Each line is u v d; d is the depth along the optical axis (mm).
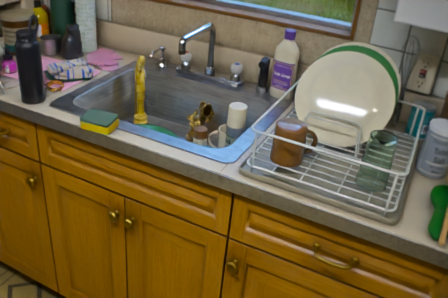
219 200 1230
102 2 1874
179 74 1697
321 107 1257
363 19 1415
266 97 1561
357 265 1110
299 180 1103
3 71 1642
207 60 1727
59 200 1593
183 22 1738
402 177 1183
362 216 1044
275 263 1231
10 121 1529
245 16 1600
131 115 1795
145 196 1364
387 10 1365
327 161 1175
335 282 1160
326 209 1061
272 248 1213
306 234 1148
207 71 1656
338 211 1056
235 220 1234
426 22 1128
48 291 2027
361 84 1226
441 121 1166
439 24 1114
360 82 1228
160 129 1686
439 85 1382
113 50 1887
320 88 1266
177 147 1258
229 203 1218
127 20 1859
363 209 1060
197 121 1606
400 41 1384
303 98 1293
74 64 1636
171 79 1699
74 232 1627
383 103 1210
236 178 1151
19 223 1787
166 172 1281
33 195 1651
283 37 1573
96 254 1620
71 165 1471
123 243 1514
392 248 1014
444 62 1346
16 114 1464
